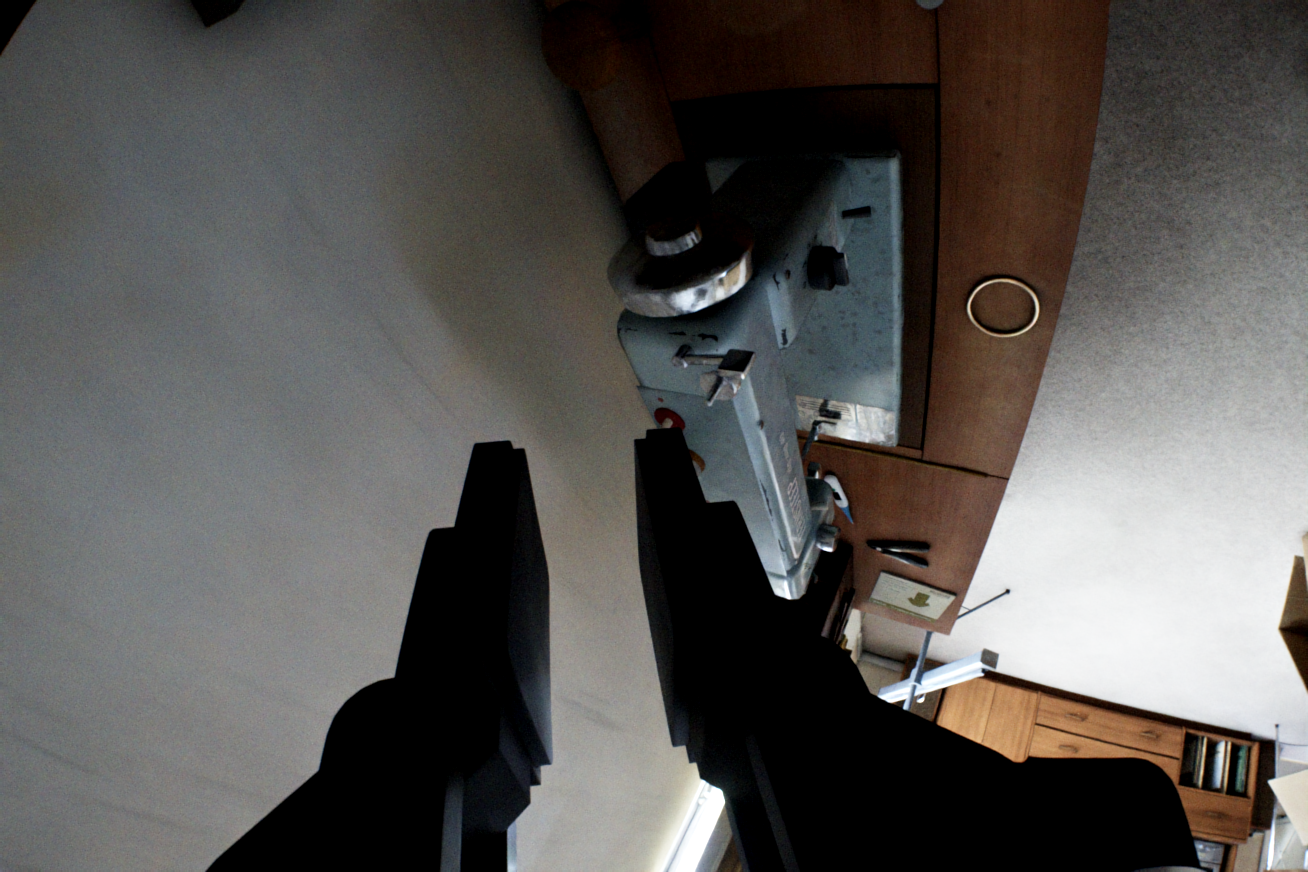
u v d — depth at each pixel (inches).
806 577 21.34
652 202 13.64
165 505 9.60
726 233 11.00
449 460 17.64
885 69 13.04
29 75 3.78
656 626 2.84
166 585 9.77
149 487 9.18
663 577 2.23
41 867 5.32
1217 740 97.36
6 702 5.61
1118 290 40.68
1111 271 39.69
